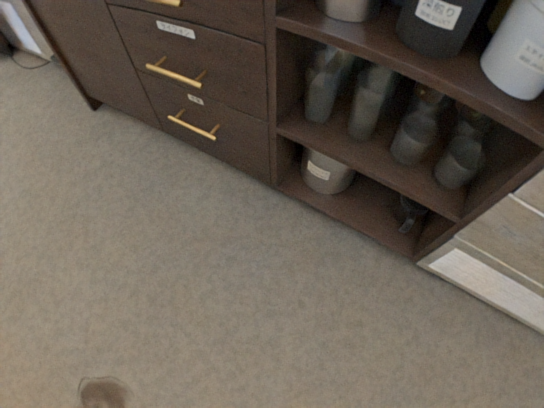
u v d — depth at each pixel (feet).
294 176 2.807
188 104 2.375
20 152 3.436
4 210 3.084
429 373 2.364
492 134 1.812
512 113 1.046
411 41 1.160
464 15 0.959
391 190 2.736
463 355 2.408
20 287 2.706
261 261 2.817
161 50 1.937
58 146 3.441
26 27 3.314
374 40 1.209
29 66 4.221
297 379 2.392
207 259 2.831
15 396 2.253
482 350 2.413
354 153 1.933
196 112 2.416
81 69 2.878
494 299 2.325
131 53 2.151
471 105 1.121
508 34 0.943
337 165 2.299
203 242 2.900
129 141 3.422
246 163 2.705
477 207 1.570
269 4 1.243
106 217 3.023
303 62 1.869
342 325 2.568
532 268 1.708
